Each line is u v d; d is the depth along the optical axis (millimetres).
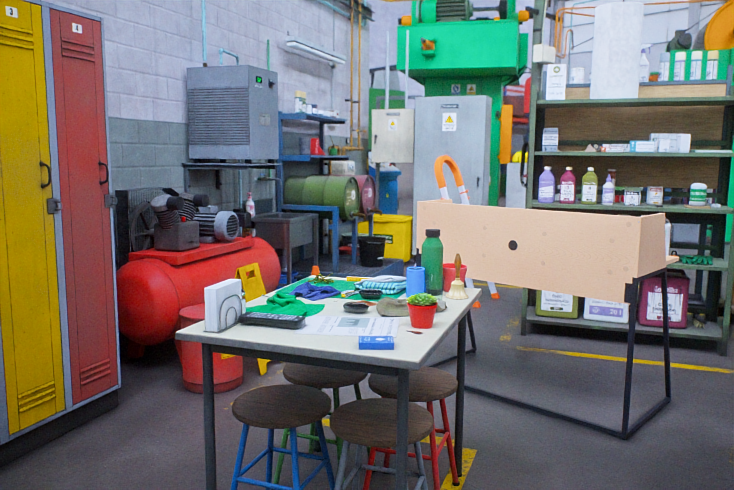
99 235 2889
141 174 3924
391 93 9928
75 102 2713
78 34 2708
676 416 3037
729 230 9233
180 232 3672
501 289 5904
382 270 5649
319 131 6342
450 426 2900
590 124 4470
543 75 4529
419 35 7378
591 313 4333
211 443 1861
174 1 4132
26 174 2499
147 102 3939
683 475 2472
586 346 4148
